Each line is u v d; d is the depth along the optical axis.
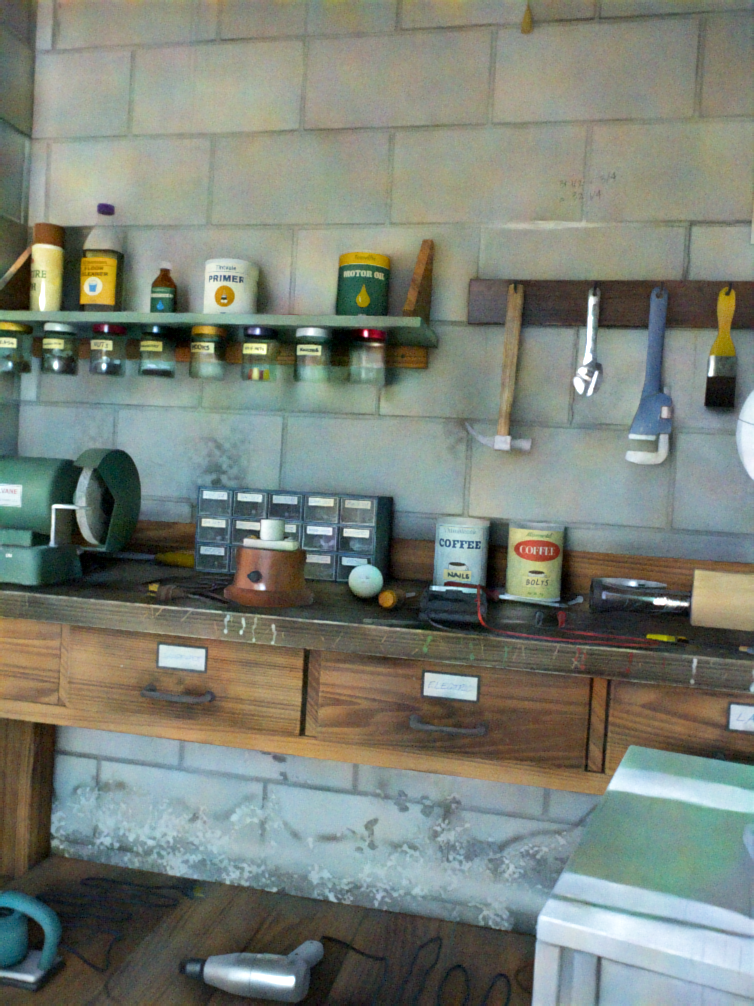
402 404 1.826
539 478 1.767
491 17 1.772
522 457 1.774
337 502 1.676
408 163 1.815
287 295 1.877
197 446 1.928
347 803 1.867
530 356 1.767
